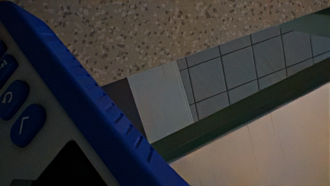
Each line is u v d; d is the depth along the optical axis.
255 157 0.433
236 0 0.375
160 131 1.165
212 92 1.464
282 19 0.396
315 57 1.600
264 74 1.529
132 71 0.352
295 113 0.441
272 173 0.445
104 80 0.345
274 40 1.516
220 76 1.463
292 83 0.468
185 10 0.359
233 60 1.470
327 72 0.471
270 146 0.437
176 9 0.355
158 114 1.152
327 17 0.606
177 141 0.427
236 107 0.454
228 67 1.468
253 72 1.510
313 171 0.467
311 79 0.465
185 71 1.410
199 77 1.434
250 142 0.427
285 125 0.439
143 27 0.348
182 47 0.364
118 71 0.348
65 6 0.322
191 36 0.365
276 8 0.391
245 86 1.509
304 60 1.586
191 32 0.365
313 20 0.632
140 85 1.117
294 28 0.673
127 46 0.346
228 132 0.416
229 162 0.422
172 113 1.167
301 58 1.576
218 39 0.376
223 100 1.487
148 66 0.356
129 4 0.340
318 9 0.410
